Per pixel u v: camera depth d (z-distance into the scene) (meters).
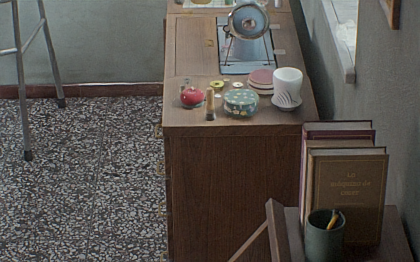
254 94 2.900
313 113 2.892
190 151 2.882
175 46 3.451
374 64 2.277
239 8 3.070
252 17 3.076
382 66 2.179
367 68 2.371
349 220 1.842
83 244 3.653
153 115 4.507
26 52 4.554
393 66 2.056
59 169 4.110
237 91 2.917
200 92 2.927
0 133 4.375
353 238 1.863
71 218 3.800
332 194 1.812
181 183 2.937
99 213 3.829
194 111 2.907
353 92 2.592
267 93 2.980
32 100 4.644
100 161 4.163
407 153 1.935
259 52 3.250
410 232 1.915
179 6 3.654
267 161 2.905
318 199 1.817
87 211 3.841
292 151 2.890
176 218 2.999
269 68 3.186
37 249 3.626
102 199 3.914
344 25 2.799
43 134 4.364
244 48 3.219
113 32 4.515
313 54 3.445
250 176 2.930
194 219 3.002
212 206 2.980
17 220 3.788
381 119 2.205
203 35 3.424
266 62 3.225
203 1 3.656
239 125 2.838
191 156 2.891
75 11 4.458
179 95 2.995
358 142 1.820
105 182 4.021
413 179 1.884
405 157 1.955
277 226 1.897
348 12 2.881
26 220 3.788
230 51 3.294
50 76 4.619
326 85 3.123
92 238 3.686
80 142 4.301
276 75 2.906
